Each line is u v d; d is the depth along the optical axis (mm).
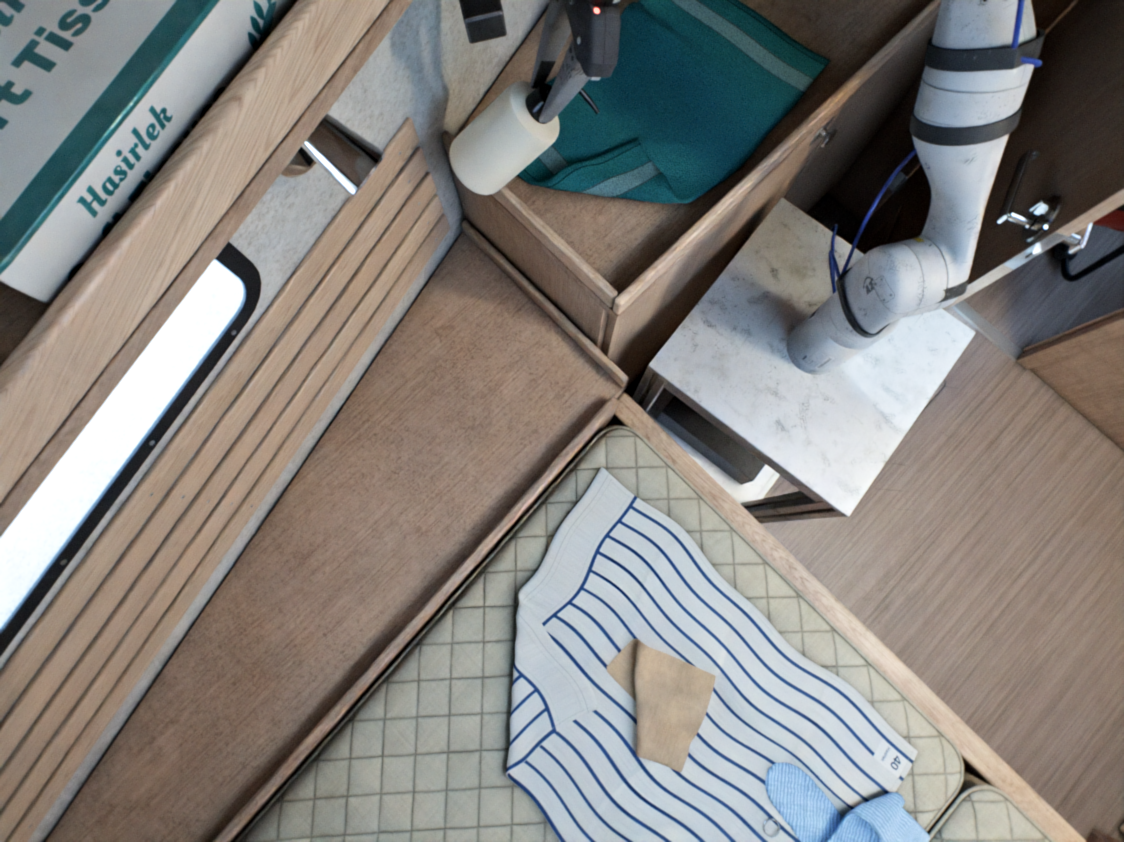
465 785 891
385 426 1000
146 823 882
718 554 960
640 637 929
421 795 888
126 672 830
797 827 879
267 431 841
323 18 358
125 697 860
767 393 1023
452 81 799
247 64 341
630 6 889
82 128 301
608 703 910
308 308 762
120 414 633
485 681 920
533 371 1022
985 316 1819
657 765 895
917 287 716
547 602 936
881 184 1709
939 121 608
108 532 648
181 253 355
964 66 568
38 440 334
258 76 340
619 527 960
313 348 822
